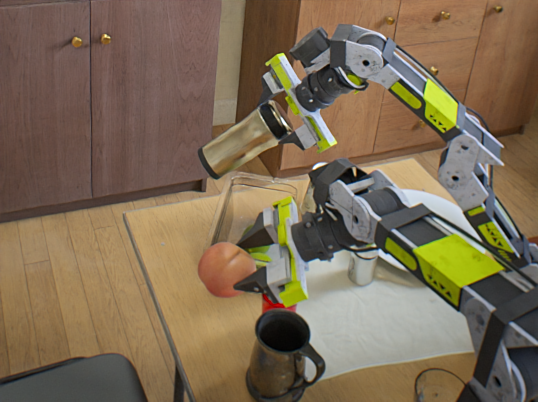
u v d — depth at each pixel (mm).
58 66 2253
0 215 2450
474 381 741
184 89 2458
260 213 1052
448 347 1212
